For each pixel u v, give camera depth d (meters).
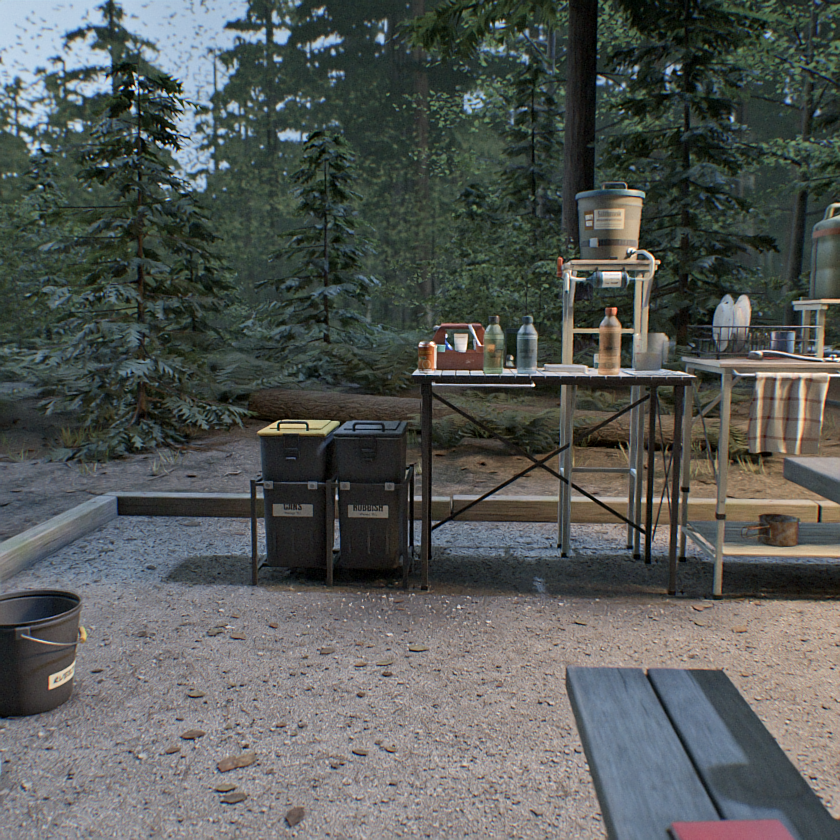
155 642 2.648
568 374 3.084
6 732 2.066
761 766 1.064
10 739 2.032
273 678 2.384
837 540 3.226
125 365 5.920
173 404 6.174
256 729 2.083
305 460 3.187
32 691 2.139
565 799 1.785
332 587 3.202
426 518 3.132
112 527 4.118
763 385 2.921
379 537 3.215
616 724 1.173
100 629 2.758
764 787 1.016
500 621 2.845
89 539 3.883
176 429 6.183
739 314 3.240
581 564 3.519
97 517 4.106
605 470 3.711
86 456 5.770
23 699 2.134
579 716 1.208
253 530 3.195
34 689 2.140
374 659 2.521
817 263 3.357
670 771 1.051
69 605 2.325
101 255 6.521
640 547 3.788
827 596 3.119
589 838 1.651
